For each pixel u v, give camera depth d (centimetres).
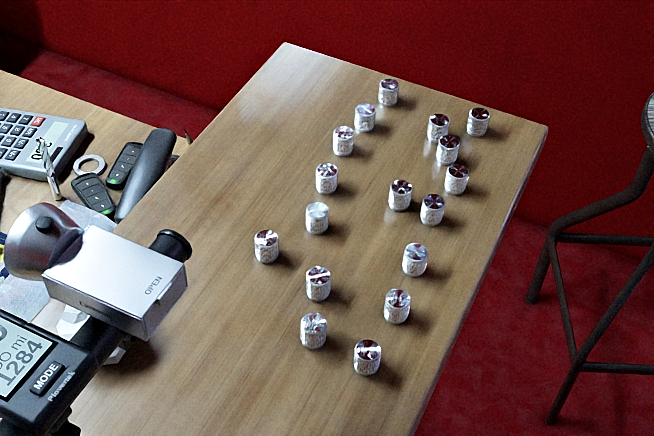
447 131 73.6
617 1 167.2
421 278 63.3
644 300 203.3
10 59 261.5
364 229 66.6
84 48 256.2
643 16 166.9
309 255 64.5
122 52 249.2
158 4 228.0
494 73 192.9
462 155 73.1
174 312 60.2
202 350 58.1
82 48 256.6
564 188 207.0
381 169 71.5
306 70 80.9
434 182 70.6
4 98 107.0
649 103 140.5
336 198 68.9
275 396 55.7
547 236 184.3
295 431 54.0
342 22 203.0
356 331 59.6
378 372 57.3
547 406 181.8
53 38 259.8
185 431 53.7
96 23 245.5
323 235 66.0
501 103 197.9
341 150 71.8
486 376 186.6
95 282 39.8
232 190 69.1
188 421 54.2
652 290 205.6
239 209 67.6
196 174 70.3
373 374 57.2
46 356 37.8
